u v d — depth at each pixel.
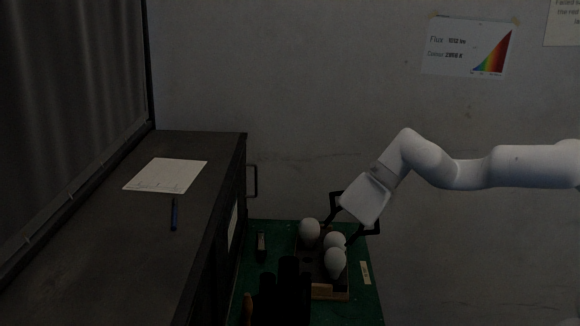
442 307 1.919
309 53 1.578
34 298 0.800
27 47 0.871
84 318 0.758
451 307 1.917
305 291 1.208
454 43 1.546
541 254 1.813
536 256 1.817
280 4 1.527
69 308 0.779
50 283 0.838
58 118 0.994
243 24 1.554
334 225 1.737
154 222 1.040
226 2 1.531
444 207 1.759
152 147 1.456
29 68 0.877
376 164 1.160
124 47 1.342
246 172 1.742
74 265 0.889
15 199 0.847
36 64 0.901
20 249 0.877
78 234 0.989
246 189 1.767
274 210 1.793
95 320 0.755
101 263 0.896
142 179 1.240
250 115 1.664
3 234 0.815
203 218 1.061
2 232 0.812
